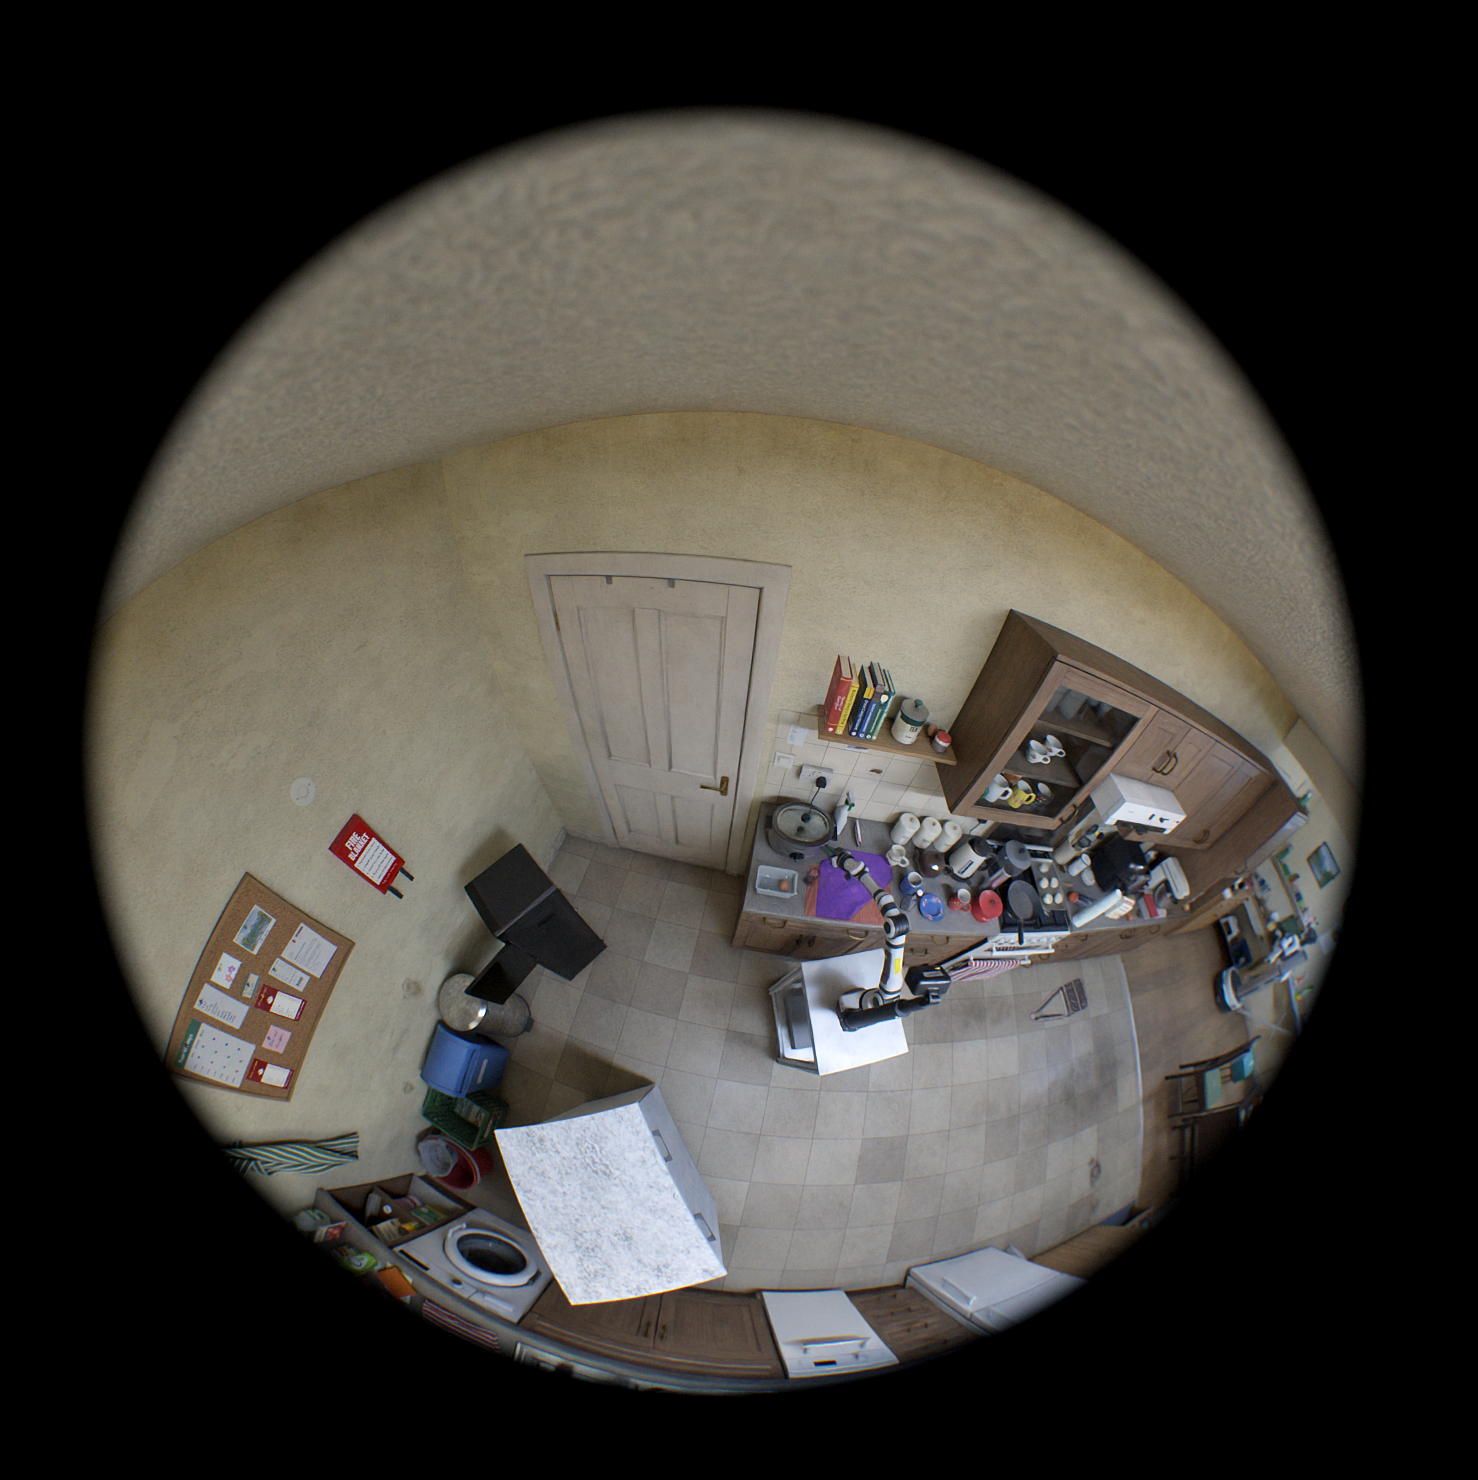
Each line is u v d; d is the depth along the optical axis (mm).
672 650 1335
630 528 1011
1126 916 1202
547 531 1044
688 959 2014
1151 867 1388
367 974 828
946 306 98
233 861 365
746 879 1757
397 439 377
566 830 2561
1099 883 1371
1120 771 834
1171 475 120
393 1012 915
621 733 1715
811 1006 1159
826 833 1519
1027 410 212
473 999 1207
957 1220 619
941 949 1544
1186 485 110
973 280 60
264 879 467
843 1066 976
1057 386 128
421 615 1037
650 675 1422
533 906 1248
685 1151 1073
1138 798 766
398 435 355
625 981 1874
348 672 772
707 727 1577
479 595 1268
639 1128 792
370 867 892
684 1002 1813
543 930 1373
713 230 65
